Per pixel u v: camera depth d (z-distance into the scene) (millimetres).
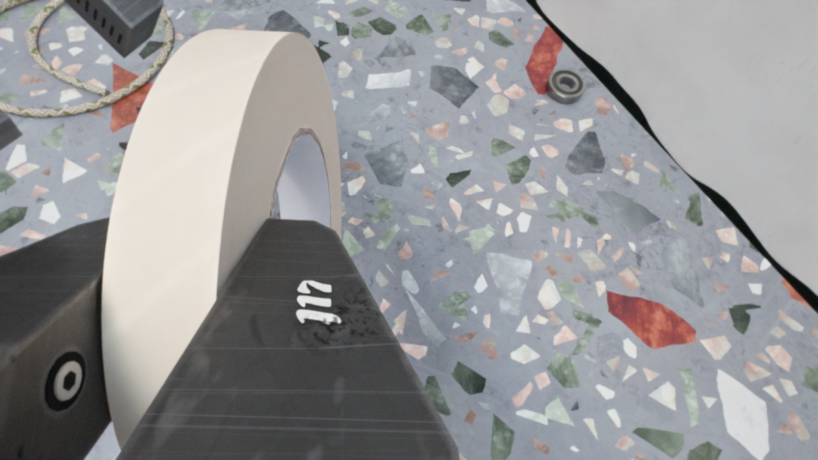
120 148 451
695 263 440
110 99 467
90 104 461
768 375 399
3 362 59
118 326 78
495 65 530
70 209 421
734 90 408
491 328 400
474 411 370
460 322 400
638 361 396
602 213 456
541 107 508
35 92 472
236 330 66
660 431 374
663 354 400
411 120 489
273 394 56
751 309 424
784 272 536
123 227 78
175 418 52
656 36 466
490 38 548
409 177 459
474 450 358
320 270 82
